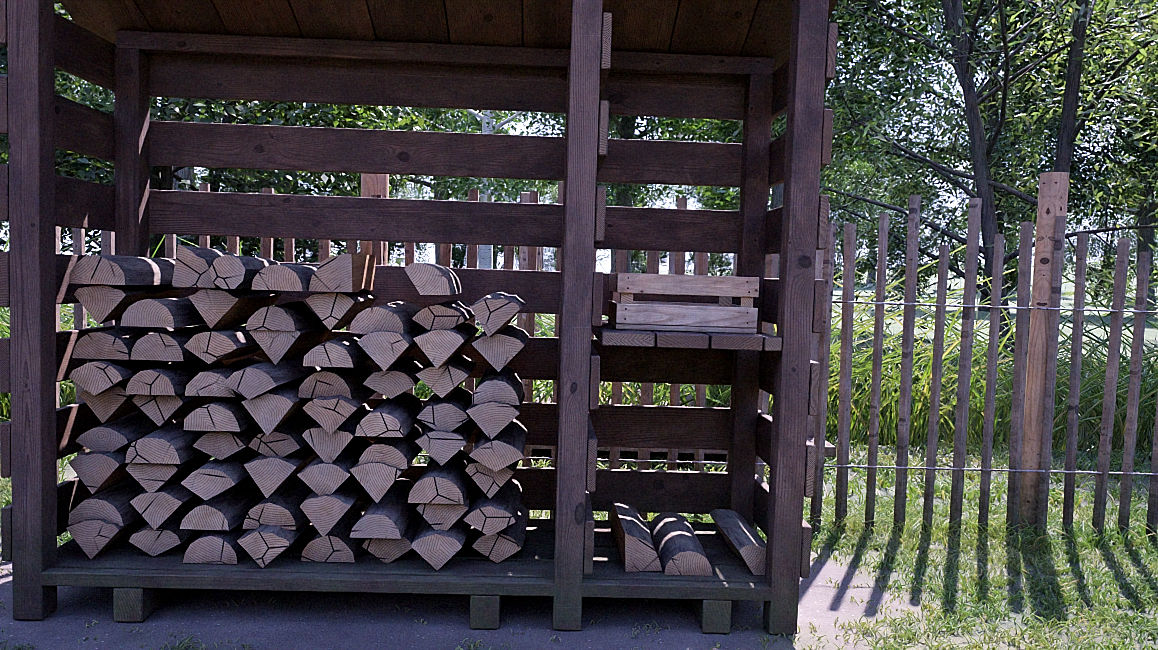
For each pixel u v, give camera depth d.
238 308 1.893
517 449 1.848
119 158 2.129
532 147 2.220
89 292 1.823
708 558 2.002
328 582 1.791
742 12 2.042
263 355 2.232
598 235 1.761
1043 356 2.611
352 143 2.205
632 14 2.055
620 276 1.848
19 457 1.752
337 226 2.217
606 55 1.738
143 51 2.141
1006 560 2.368
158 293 1.989
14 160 1.715
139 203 2.142
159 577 1.779
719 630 1.823
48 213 1.755
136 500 1.845
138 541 1.875
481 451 1.845
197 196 2.201
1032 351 2.633
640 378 2.267
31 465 1.754
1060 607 1.982
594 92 1.742
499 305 1.825
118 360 1.881
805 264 1.779
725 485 2.294
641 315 1.855
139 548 1.939
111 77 2.107
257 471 1.854
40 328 1.740
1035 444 2.630
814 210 1.772
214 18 2.094
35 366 1.742
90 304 1.825
